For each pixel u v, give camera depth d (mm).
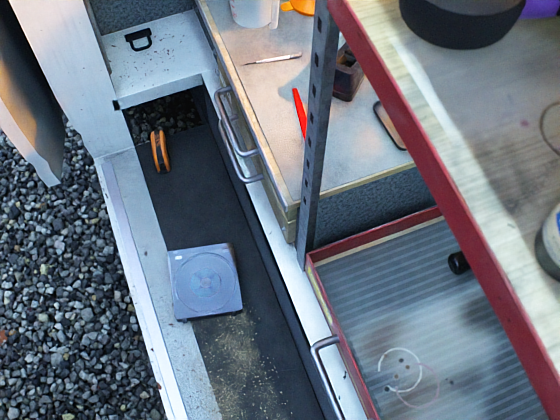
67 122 2163
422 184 1047
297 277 1096
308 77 1035
